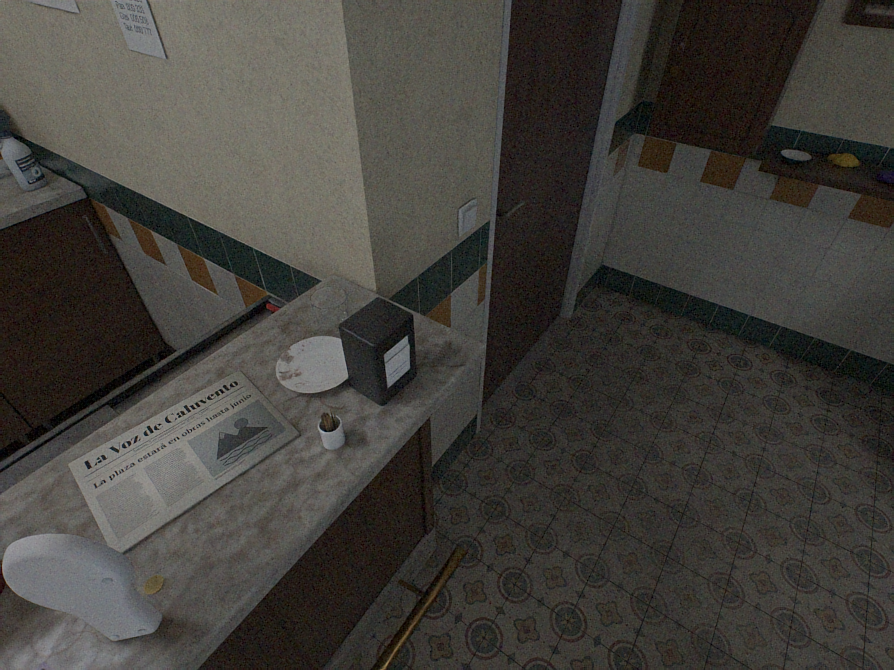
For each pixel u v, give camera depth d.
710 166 2.266
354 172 0.949
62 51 1.356
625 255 2.764
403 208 1.093
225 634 0.629
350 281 1.165
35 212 1.744
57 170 1.907
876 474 2.027
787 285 2.359
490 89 1.194
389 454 0.820
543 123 1.636
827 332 2.373
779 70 1.726
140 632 0.590
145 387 1.200
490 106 1.224
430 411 0.891
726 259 2.457
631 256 2.746
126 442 0.807
